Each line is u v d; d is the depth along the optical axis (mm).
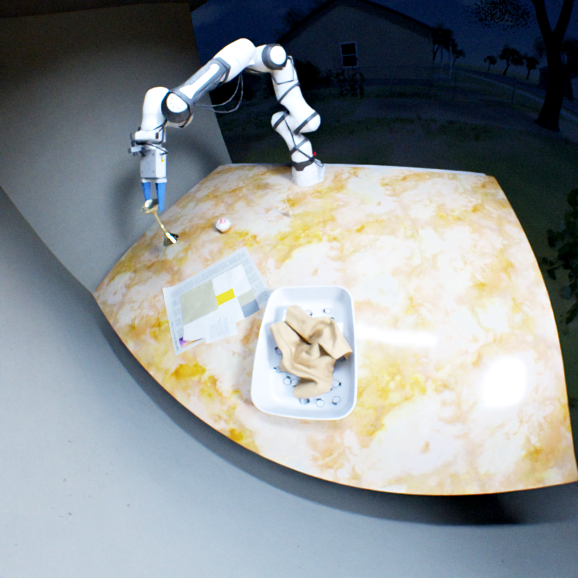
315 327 467
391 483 164
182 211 1053
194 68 2256
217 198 1114
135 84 1504
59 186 857
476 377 326
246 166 1416
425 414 290
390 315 515
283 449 248
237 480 230
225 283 647
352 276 636
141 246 832
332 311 541
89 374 252
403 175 1079
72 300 587
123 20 1009
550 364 261
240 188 1170
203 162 2765
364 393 358
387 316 514
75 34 591
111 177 1453
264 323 470
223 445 426
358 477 186
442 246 678
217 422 284
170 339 463
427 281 581
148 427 256
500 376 304
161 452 187
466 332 429
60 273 674
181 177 2415
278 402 342
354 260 686
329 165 1266
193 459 237
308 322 458
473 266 588
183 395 325
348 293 522
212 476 201
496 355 352
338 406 332
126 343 412
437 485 136
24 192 503
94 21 706
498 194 855
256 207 996
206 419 284
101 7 688
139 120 1685
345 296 535
